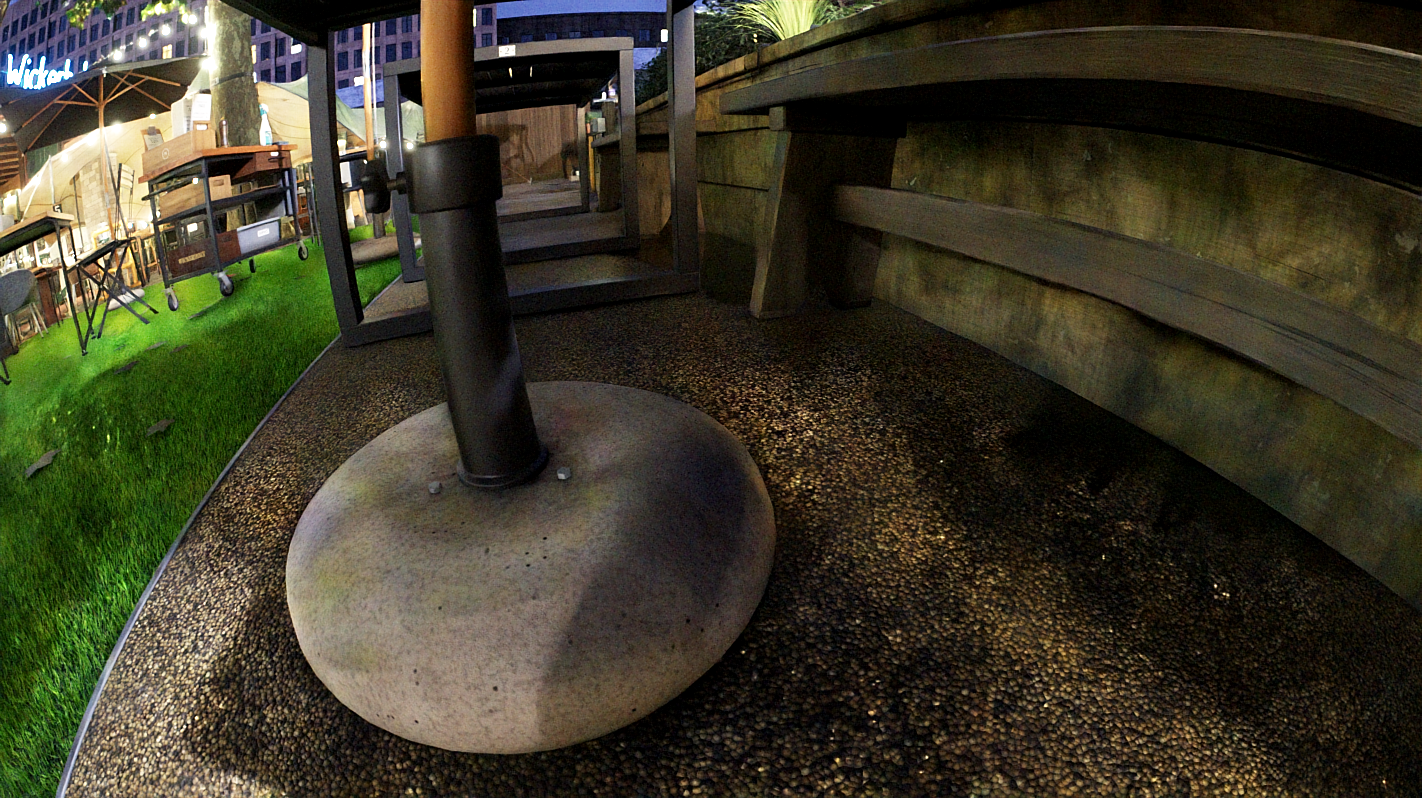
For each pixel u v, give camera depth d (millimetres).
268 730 226
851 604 390
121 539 355
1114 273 443
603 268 1537
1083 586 376
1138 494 482
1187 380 529
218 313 1515
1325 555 323
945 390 741
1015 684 302
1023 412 672
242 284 2144
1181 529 419
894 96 626
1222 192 428
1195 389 518
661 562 321
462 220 308
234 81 3203
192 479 505
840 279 1055
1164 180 502
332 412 691
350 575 276
